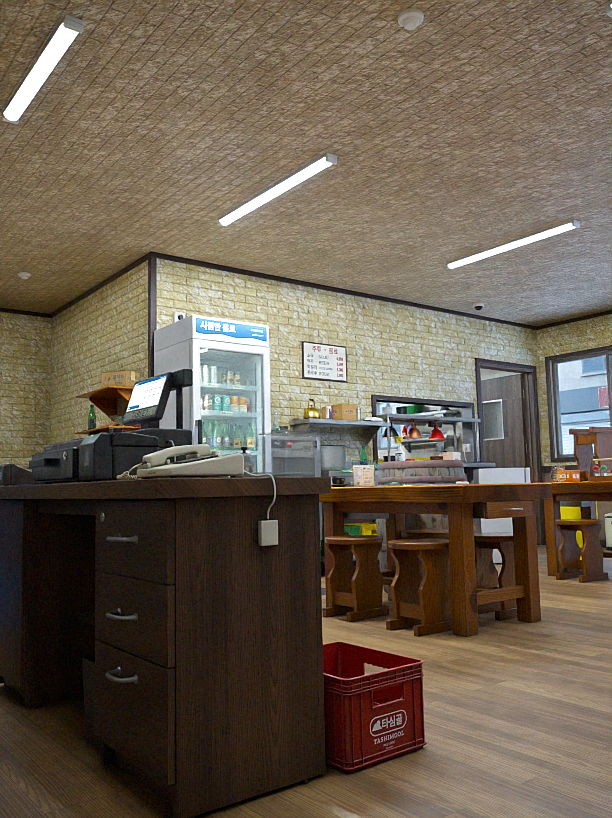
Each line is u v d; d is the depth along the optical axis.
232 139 3.850
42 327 7.475
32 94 3.297
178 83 3.309
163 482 1.583
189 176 4.293
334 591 4.065
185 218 4.955
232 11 2.818
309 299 6.571
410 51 3.104
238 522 1.719
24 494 2.331
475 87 3.397
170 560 1.605
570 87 3.416
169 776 1.555
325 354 6.601
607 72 3.297
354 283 6.635
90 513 2.110
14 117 3.491
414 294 7.065
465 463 7.196
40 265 5.908
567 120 3.727
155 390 2.375
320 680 1.820
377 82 3.337
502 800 1.650
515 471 6.493
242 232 5.251
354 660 2.235
